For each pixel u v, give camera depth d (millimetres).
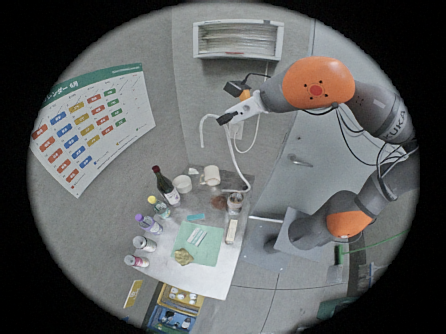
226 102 544
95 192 280
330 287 689
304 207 1054
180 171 836
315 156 639
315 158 649
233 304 715
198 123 669
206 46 334
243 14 192
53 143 130
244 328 485
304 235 553
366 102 142
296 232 611
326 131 510
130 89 298
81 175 226
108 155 309
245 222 610
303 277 863
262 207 1209
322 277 813
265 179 888
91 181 261
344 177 676
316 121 492
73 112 157
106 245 307
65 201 178
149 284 553
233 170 896
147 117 428
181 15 204
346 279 696
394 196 177
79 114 176
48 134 111
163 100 481
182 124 695
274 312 606
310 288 747
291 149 655
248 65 386
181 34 293
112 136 305
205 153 834
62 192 170
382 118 120
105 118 259
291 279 869
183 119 667
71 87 119
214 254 490
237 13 191
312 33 189
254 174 876
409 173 117
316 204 978
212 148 787
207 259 471
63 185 172
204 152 829
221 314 627
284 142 631
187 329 452
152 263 430
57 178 154
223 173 850
